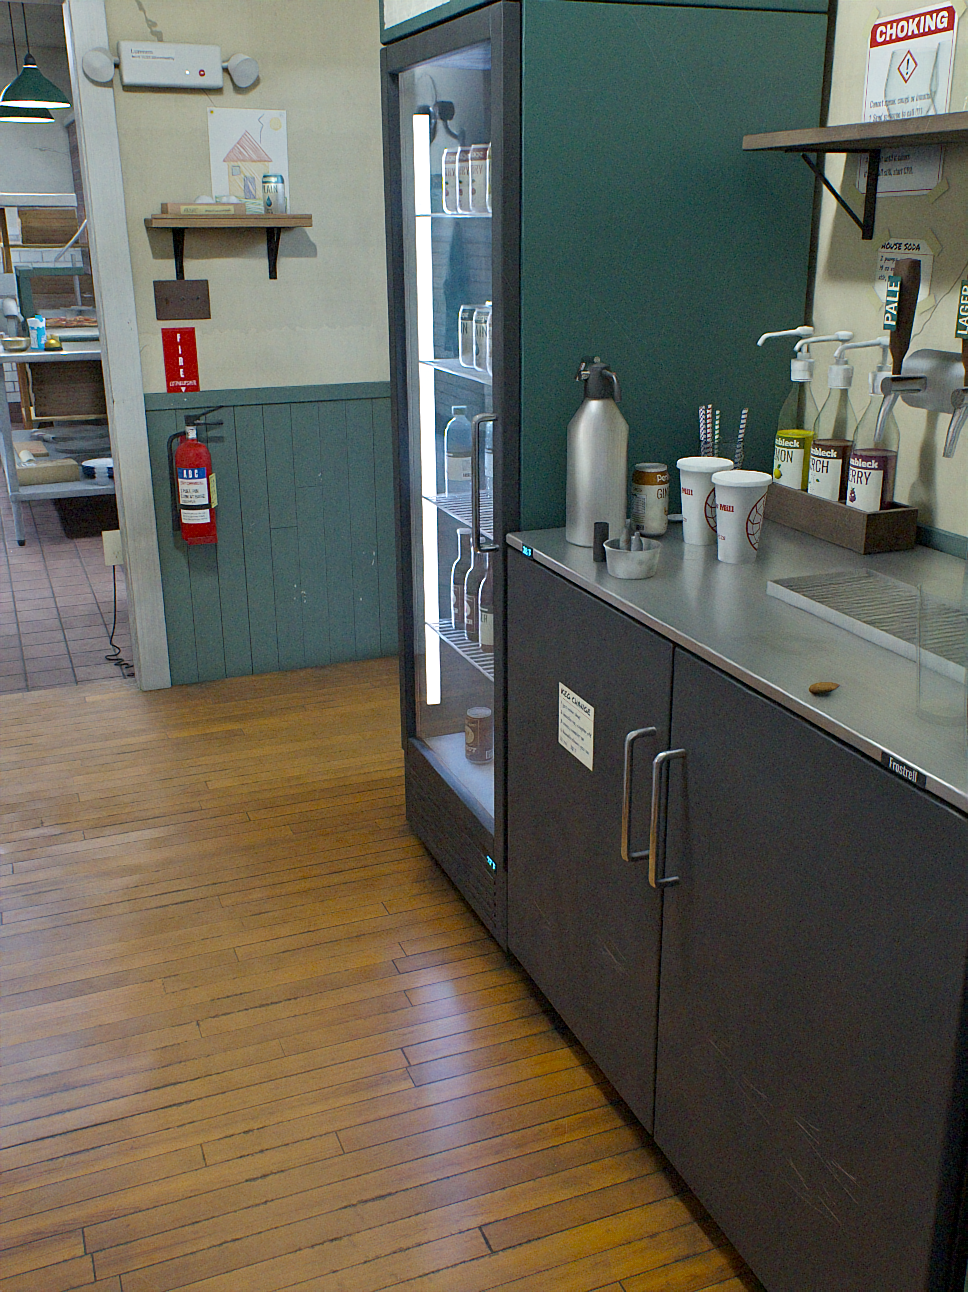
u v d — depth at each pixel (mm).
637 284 2233
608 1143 2096
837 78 2245
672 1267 1853
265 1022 2414
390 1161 2060
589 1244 1894
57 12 7319
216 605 4126
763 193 2271
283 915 2781
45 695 4072
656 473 2180
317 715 3893
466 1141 2102
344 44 3758
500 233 2121
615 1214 1949
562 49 2060
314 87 3763
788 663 1593
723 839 1679
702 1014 1797
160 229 3722
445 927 2730
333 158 3843
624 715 1908
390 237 2663
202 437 3947
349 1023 2409
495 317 2186
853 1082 1473
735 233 2274
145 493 3914
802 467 2291
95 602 5051
